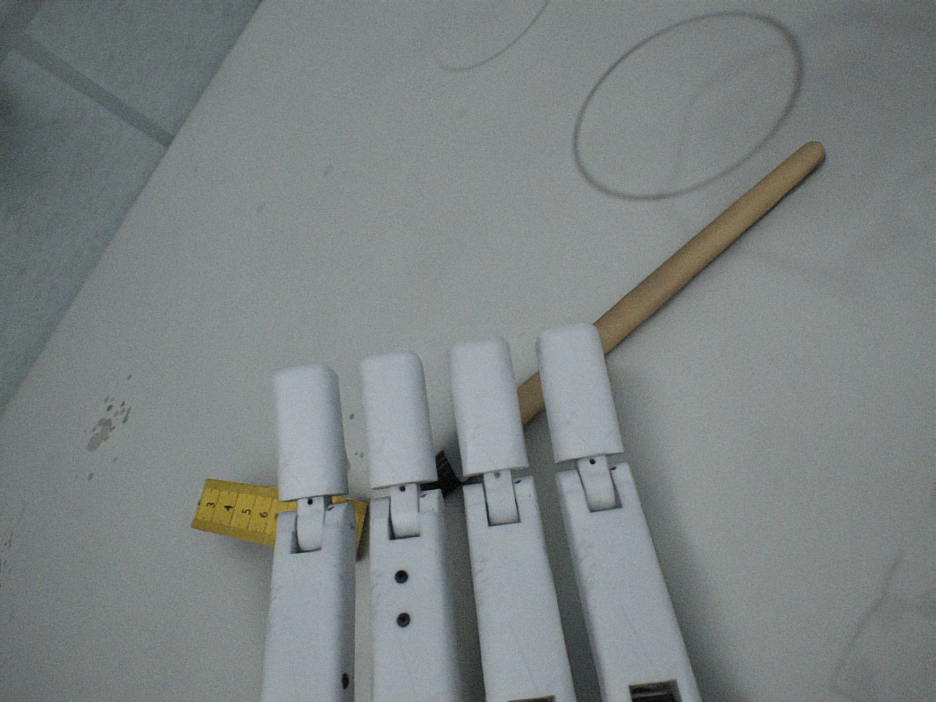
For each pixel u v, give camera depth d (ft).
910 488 0.395
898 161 0.477
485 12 0.911
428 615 0.350
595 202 0.645
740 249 0.528
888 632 0.374
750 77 0.588
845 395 0.438
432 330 0.720
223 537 0.808
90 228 1.534
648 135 0.637
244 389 0.913
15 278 1.473
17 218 1.428
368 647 0.603
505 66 0.830
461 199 0.779
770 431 0.459
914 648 0.364
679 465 0.490
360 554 0.655
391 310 0.778
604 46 0.728
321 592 0.367
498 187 0.746
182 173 1.422
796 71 0.561
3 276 1.455
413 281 0.774
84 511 1.075
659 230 0.585
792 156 0.508
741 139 0.569
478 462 0.399
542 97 0.760
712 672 0.422
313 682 0.336
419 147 0.880
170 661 0.777
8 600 1.125
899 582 0.380
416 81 0.954
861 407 0.429
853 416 0.430
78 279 1.562
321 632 0.352
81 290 1.541
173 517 0.898
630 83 0.680
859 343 0.445
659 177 0.608
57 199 1.464
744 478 0.457
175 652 0.778
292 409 0.419
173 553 0.863
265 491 0.681
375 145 0.954
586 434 0.398
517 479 0.407
